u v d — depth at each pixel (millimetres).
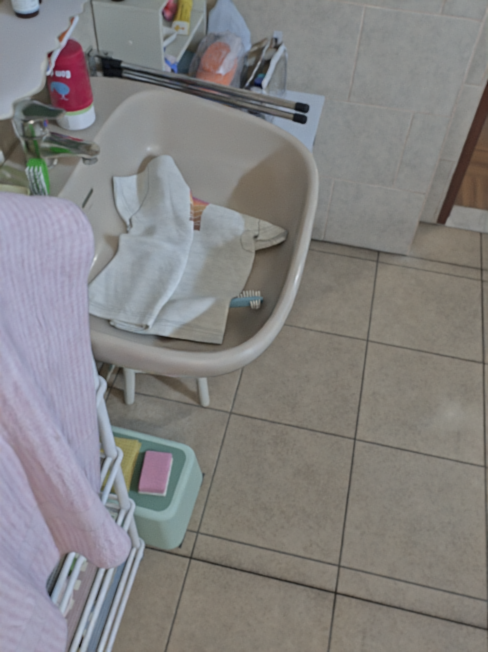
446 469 1599
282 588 1405
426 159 1787
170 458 1411
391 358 1811
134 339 999
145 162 1252
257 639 1339
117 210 1176
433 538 1487
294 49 1630
